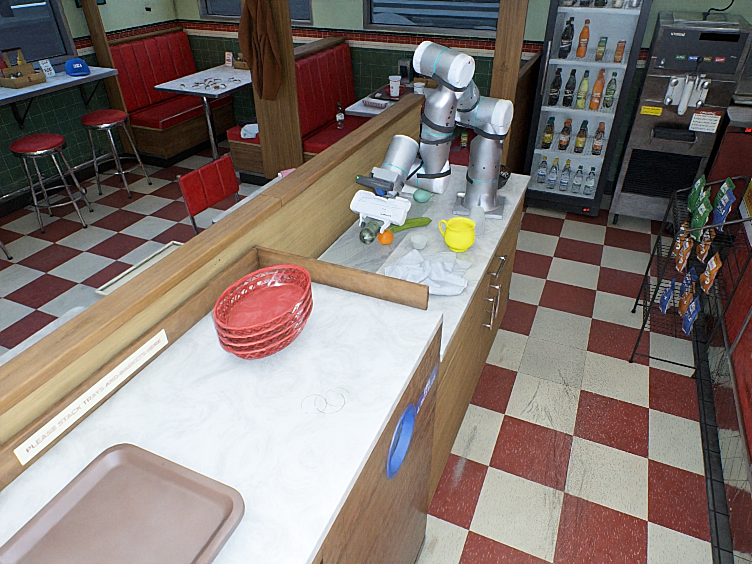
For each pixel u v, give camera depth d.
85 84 4.497
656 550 1.856
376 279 1.308
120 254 3.606
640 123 3.409
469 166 2.042
